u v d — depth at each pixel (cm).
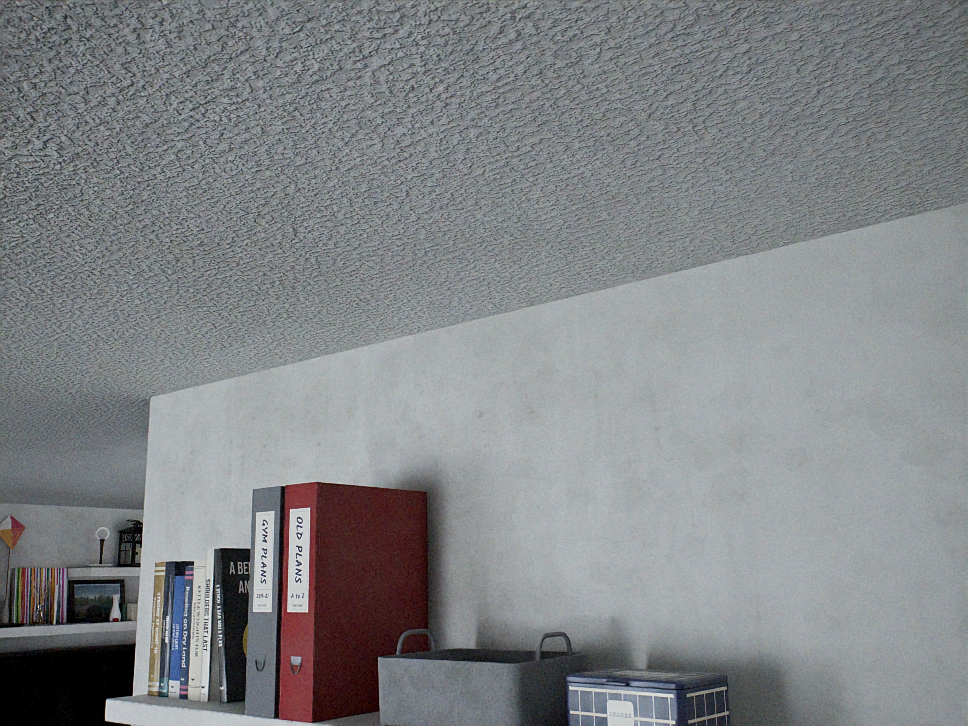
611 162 105.5
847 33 81.2
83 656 512.6
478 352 166.7
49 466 360.3
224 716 152.8
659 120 96.0
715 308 138.9
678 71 86.7
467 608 159.0
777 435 129.8
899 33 81.3
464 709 127.3
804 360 129.1
